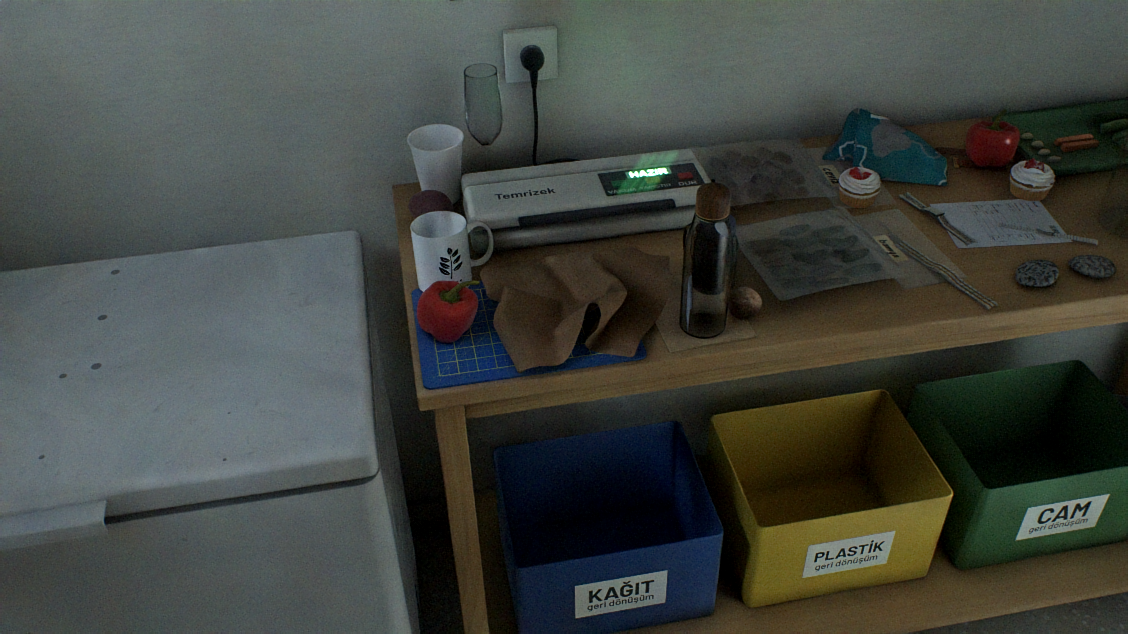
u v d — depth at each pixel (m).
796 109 1.817
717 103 1.779
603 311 1.334
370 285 1.874
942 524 1.929
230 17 1.528
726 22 1.688
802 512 2.158
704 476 2.248
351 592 1.457
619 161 1.633
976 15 1.770
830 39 1.744
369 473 1.313
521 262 1.528
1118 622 2.056
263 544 1.362
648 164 1.631
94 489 1.247
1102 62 1.881
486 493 2.261
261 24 1.544
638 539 2.110
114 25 1.503
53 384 1.394
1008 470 2.240
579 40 1.658
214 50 1.554
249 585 1.407
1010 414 2.232
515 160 1.772
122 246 1.728
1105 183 1.691
